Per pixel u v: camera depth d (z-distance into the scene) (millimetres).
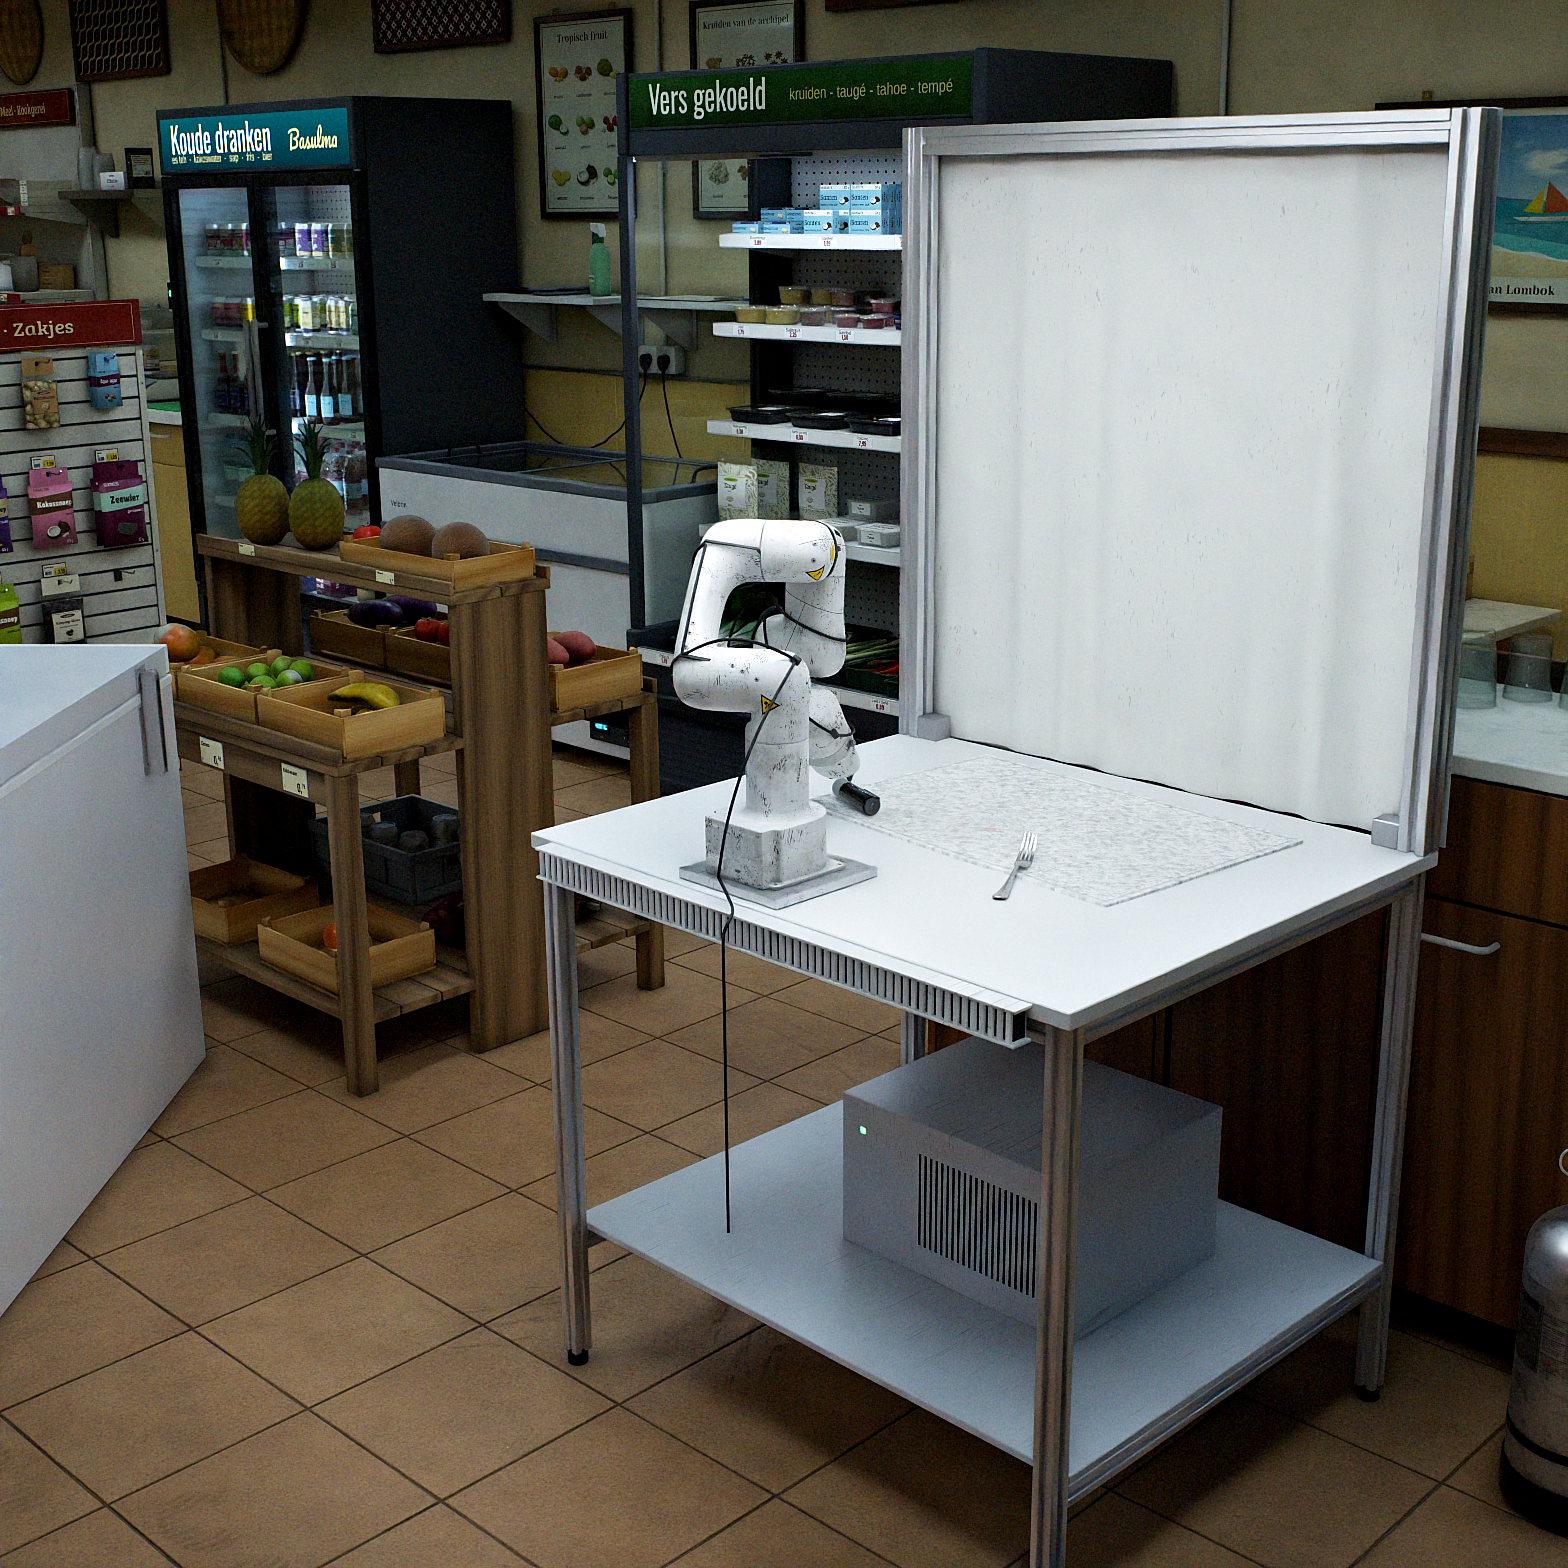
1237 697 2915
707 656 2557
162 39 8272
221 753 4075
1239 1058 3172
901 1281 2825
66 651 3865
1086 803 2929
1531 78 4530
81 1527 2678
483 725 4007
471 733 3990
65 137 8906
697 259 6450
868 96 4844
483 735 4012
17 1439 2871
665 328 6434
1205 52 5075
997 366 3109
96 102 8775
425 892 4556
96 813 3569
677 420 6656
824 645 2728
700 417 6579
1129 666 3030
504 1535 2657
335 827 3822
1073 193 2940
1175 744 3005
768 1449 2836
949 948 2384
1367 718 2776
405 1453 2833
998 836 2783
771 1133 3275
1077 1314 2662
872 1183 2873
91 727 3543
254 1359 3067
